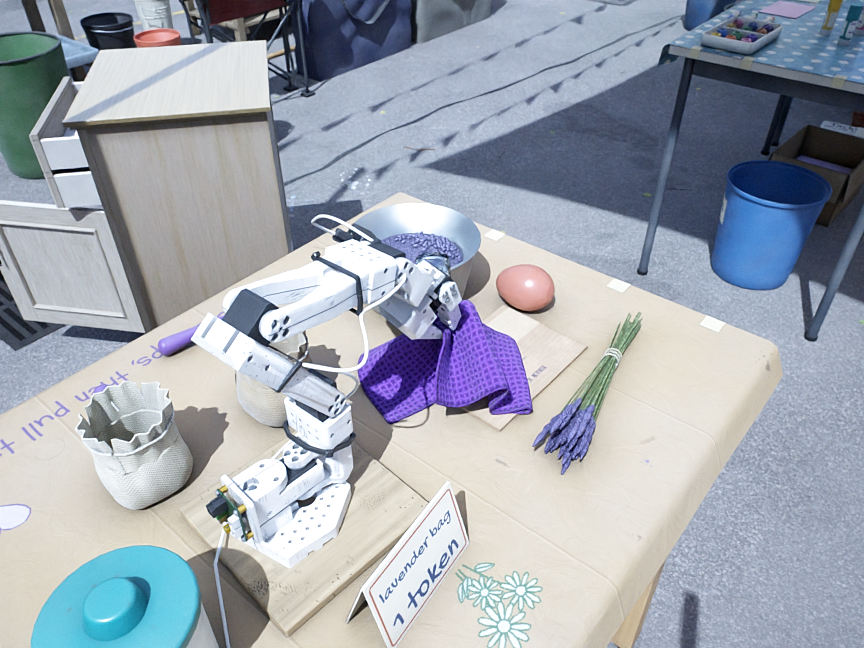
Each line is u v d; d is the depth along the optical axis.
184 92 1.525
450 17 4.156
